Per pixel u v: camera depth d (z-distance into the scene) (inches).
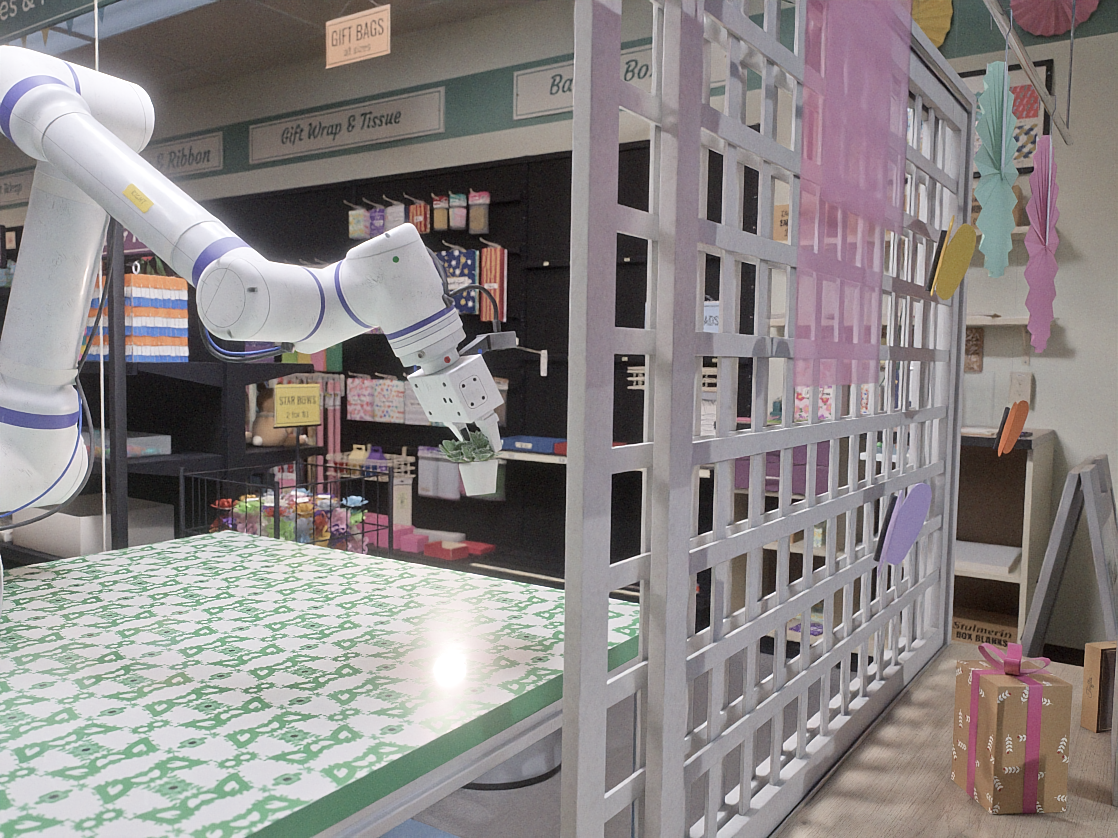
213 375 108.73
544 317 180.43
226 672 45.31
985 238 49.74
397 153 204.92
